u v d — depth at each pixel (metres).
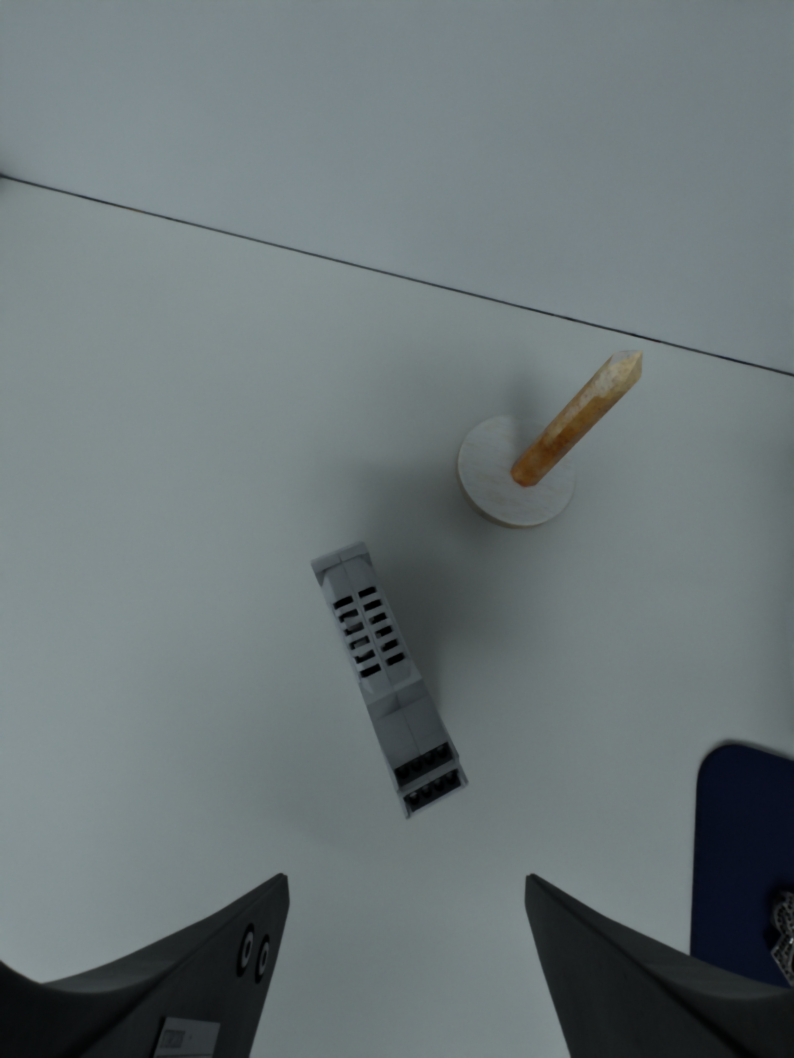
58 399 0.266
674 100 0.197
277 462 0.265
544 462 0.222
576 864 0.209
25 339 0.278
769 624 0.258
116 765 0.207
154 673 0.221
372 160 0.251
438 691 0.230
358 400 0.284
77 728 0.210
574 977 0.085
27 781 0.202
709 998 0.051
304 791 0.210
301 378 0.286
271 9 0.200
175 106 0.249
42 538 0.238
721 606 0.259
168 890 0.193
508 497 0.250
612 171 0.229
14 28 0.231
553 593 0.253
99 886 0.191
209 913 0.191
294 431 0.273
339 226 0.296
